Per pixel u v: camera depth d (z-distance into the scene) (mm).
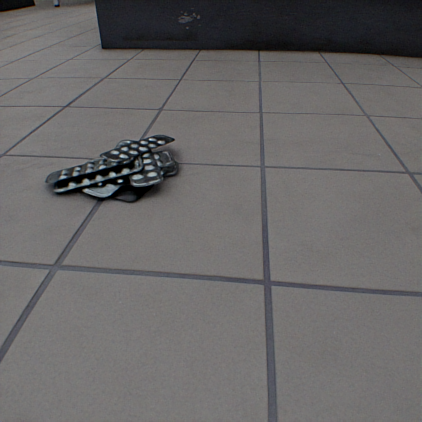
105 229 343
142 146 439
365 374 218
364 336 241
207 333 244
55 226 347
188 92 717
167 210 369
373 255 309
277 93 705
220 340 239
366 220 351
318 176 426
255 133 539
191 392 210
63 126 567
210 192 398
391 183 410
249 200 383
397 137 521
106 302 268
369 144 500
